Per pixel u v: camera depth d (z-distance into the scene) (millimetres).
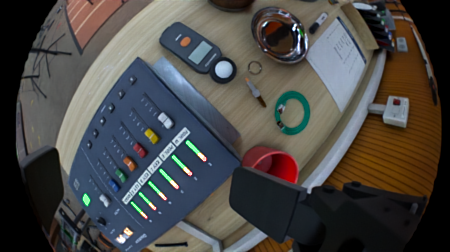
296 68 363
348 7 322
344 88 402
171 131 252
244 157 358
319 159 379
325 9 353
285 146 388
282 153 282
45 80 741
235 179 75
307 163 406
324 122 403
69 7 540
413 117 165
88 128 247
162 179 251
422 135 112
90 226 1025
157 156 251
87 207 245
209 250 393
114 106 248
